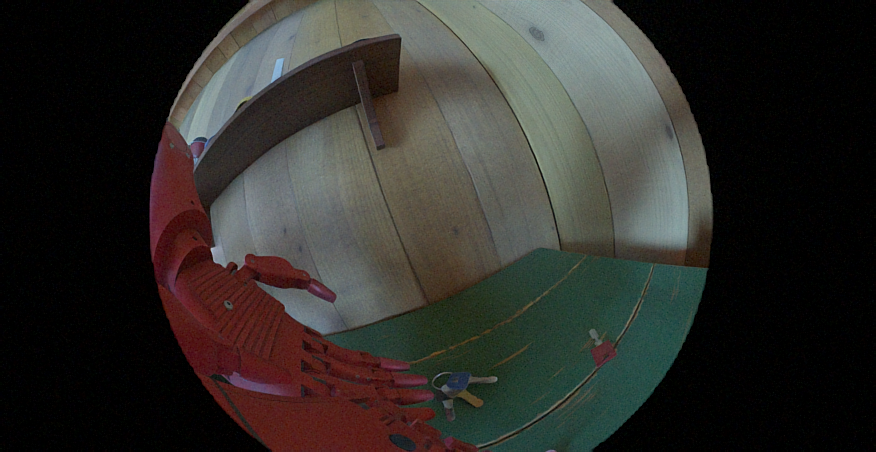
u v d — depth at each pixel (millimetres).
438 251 364
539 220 408
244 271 72
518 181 399
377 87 310
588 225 306
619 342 61
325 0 282
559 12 82
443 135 371
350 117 338
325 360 73
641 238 158
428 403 108
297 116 266
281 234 307
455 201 372
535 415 54
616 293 118
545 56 207
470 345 185
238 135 176
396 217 352
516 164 400
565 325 137
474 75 392
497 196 388
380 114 350
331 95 268
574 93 207
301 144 317
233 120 135
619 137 158
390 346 230
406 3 366
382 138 328
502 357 143
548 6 87
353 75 243
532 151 430
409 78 362
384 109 351
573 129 258
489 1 181
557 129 300
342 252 332
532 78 281
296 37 285
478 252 378
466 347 184
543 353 119
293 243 313
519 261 363
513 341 160
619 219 213
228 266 58
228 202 268
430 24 378
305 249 318
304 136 318
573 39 116
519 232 397
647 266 98
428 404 107
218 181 215
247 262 78
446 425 75
